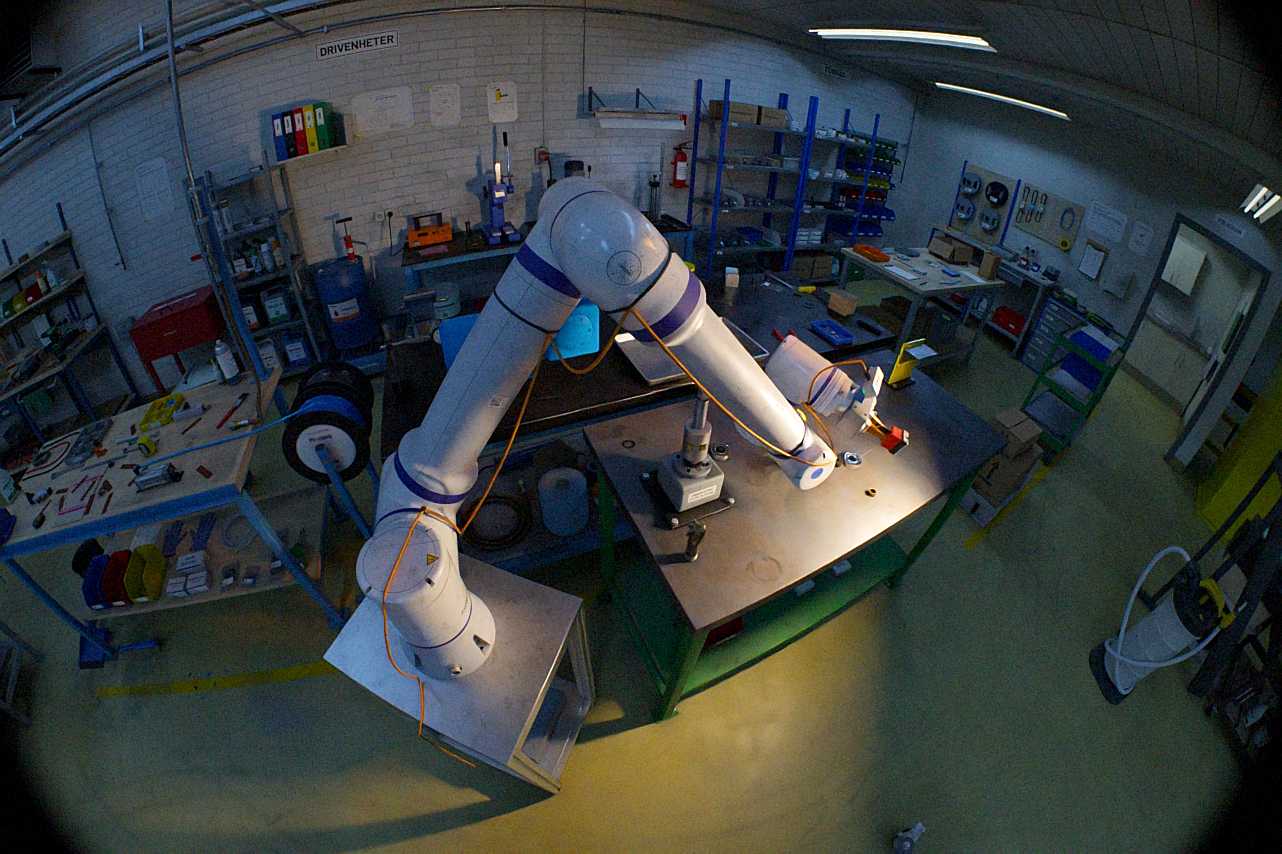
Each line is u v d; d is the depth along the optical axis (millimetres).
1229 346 1750
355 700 1247
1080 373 2288
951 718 1220
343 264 2663
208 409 1187
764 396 668
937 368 3330
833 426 1227
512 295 589
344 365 1365
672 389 1349
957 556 1848
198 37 1234
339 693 1252
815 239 4159
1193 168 1492
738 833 996
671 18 2651
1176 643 805
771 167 3428
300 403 1198
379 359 2804
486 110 2675
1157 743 763
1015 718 1147
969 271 2952
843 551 885
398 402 1238
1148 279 2308
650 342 545
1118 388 3399
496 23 2301
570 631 830
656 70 2948
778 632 1412
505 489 1917
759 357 1460
